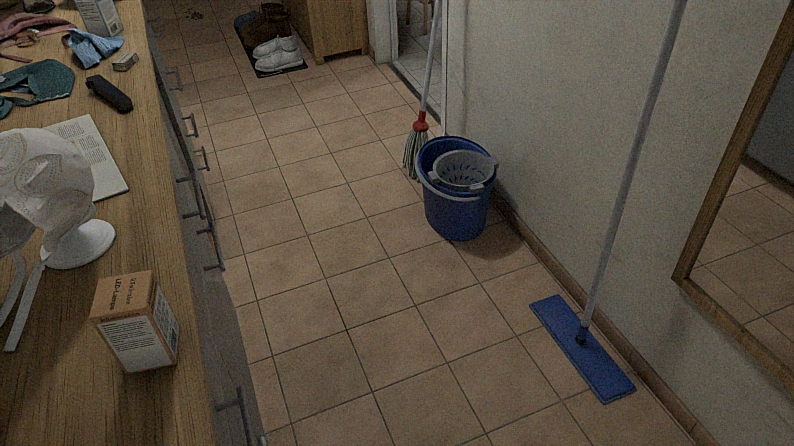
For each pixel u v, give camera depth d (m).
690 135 1.261
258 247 2.168
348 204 2.339
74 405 0.687
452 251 2.112
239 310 1.938
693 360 1.465
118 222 0.936
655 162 1.386
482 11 1.970
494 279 1.999
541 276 2.001
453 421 1.605
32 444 0.652
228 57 3.414
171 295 0.812
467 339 1.812
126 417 0.672
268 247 2.168
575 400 1.640
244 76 3.224
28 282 0.774
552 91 1.709
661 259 1.467
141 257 0.873
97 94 1.266
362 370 1.743
